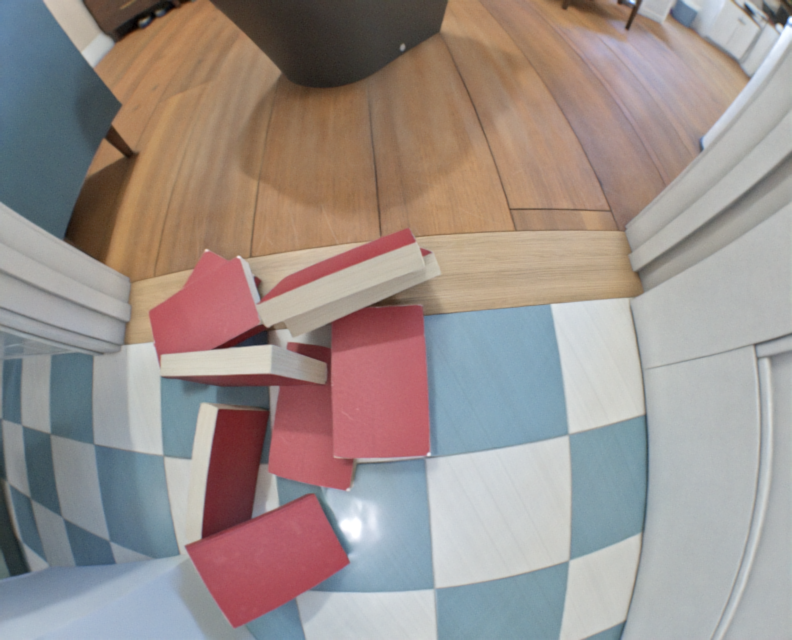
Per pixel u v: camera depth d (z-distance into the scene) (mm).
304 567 303
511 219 458
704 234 267
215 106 578
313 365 350
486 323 423
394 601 337
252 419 368
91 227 525
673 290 307
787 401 127
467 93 535
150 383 428
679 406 296
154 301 462
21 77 145
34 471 391
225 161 524
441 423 396
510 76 550
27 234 231
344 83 549
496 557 346
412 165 491
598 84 549
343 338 376
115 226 515
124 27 981
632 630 245
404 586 343
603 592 307
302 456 370
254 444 376
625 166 480
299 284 322
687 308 282
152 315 399
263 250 468
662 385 334
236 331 385
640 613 249
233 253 471
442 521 364
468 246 450
